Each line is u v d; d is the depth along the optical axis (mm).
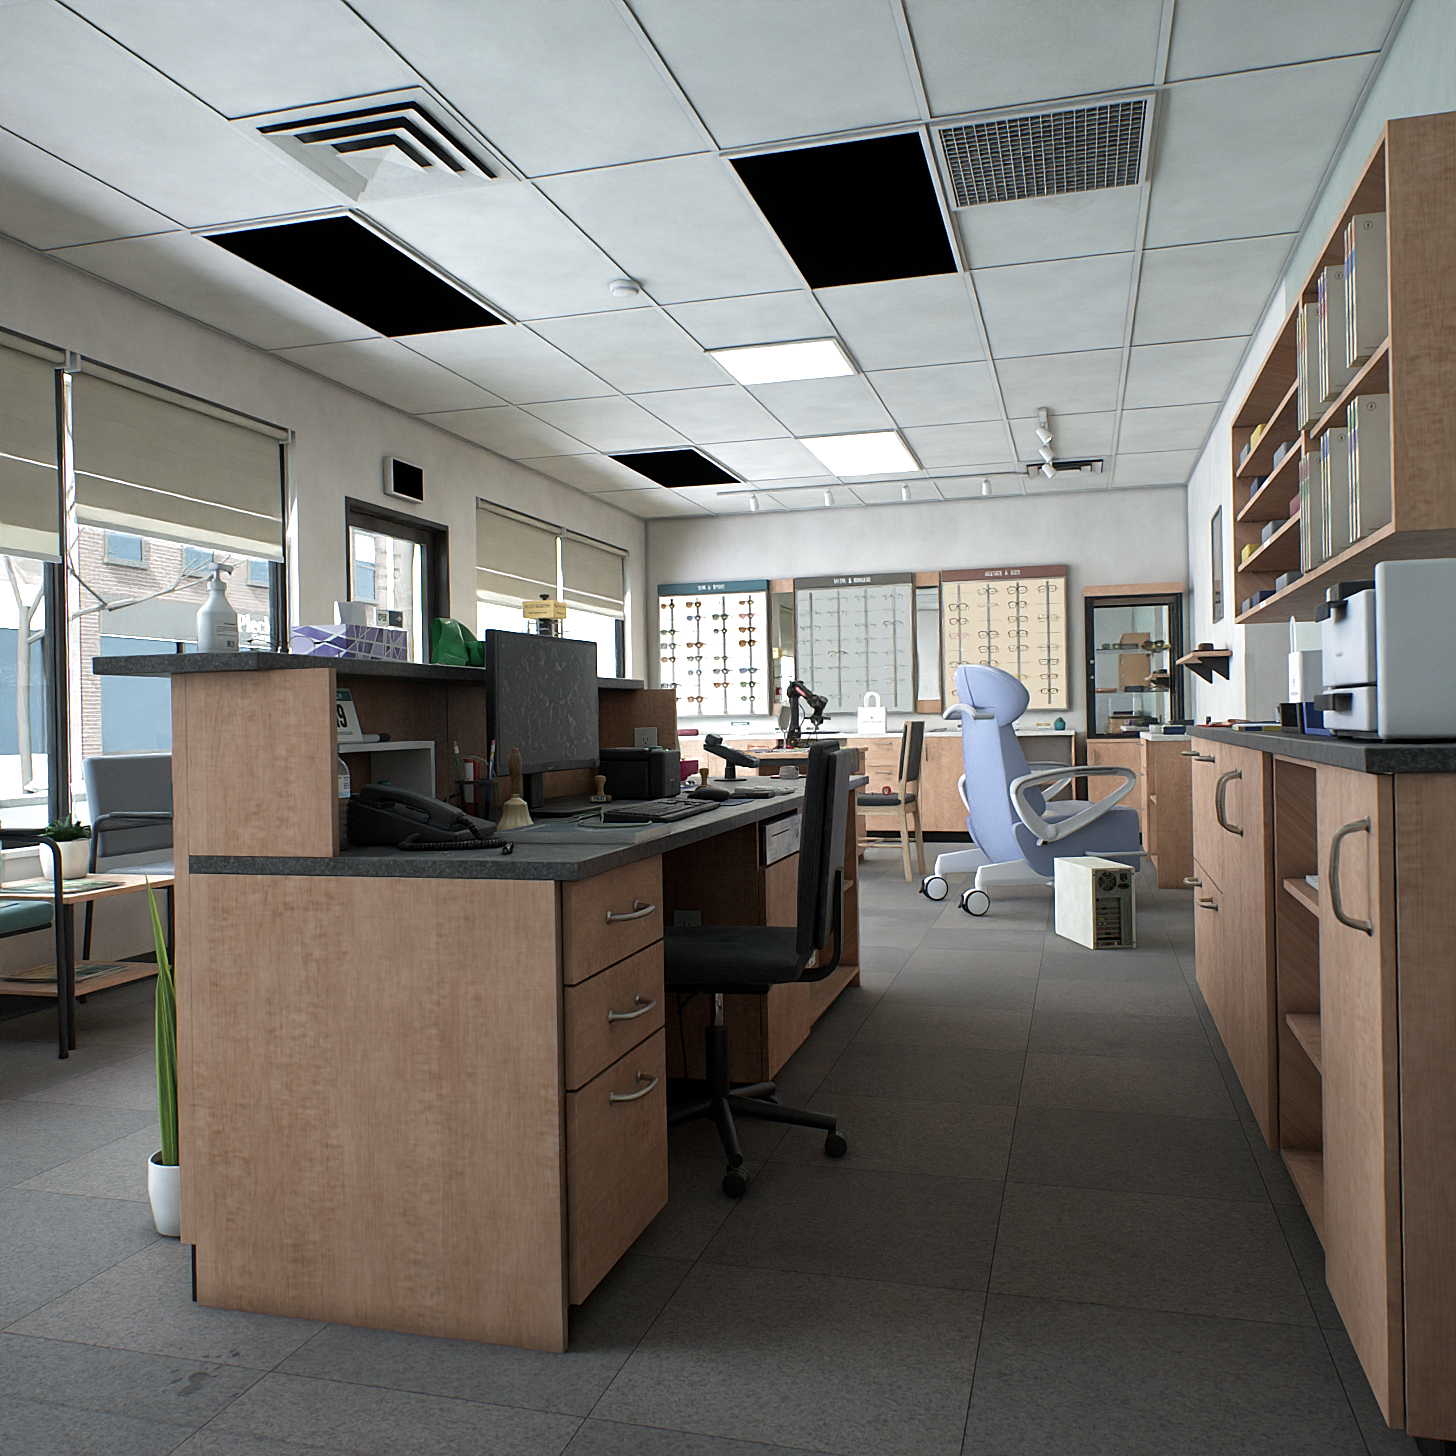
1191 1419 1657
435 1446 1626
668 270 4562
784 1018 3172
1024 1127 2838
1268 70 3203
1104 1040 3579
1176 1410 1679
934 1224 2307
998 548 9449
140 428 4786
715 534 10062
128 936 4623
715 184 3837
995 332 5374
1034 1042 3571
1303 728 2328
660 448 7522
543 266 4499
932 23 2966
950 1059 3410
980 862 6389
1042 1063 3355
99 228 4087
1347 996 1668
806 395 6365
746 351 5547
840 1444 1614
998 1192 2455
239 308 4890
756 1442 1629
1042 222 4179
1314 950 2383
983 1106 2996
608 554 9533
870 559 9717
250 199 3883
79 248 4240
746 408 6610
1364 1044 1571
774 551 9928
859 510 9739
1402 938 1474
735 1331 1917
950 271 4594
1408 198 1917
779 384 6147
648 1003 2082
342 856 1974
